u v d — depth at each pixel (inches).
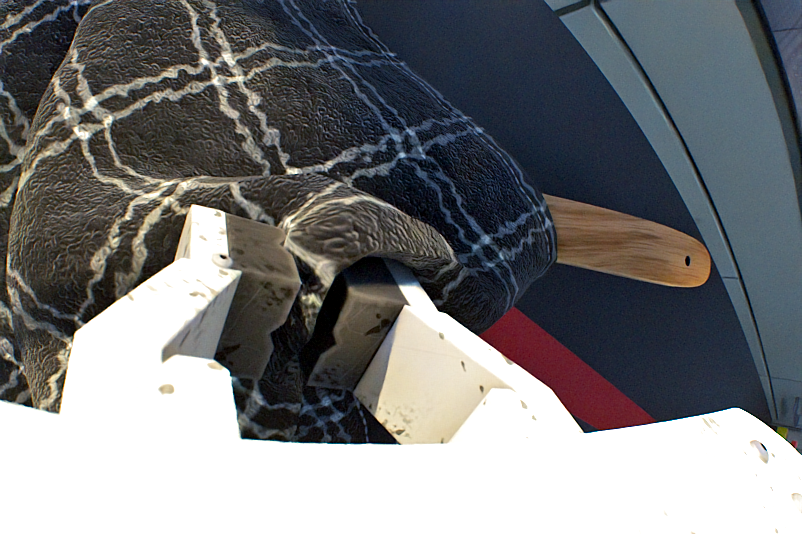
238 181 2.73
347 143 3.82
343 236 2.40
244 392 2.75
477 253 4.07
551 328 7.81
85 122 2.62
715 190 15.78
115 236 2.45
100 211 2.50
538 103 7.36
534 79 7.29
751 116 11.35
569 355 8.18
